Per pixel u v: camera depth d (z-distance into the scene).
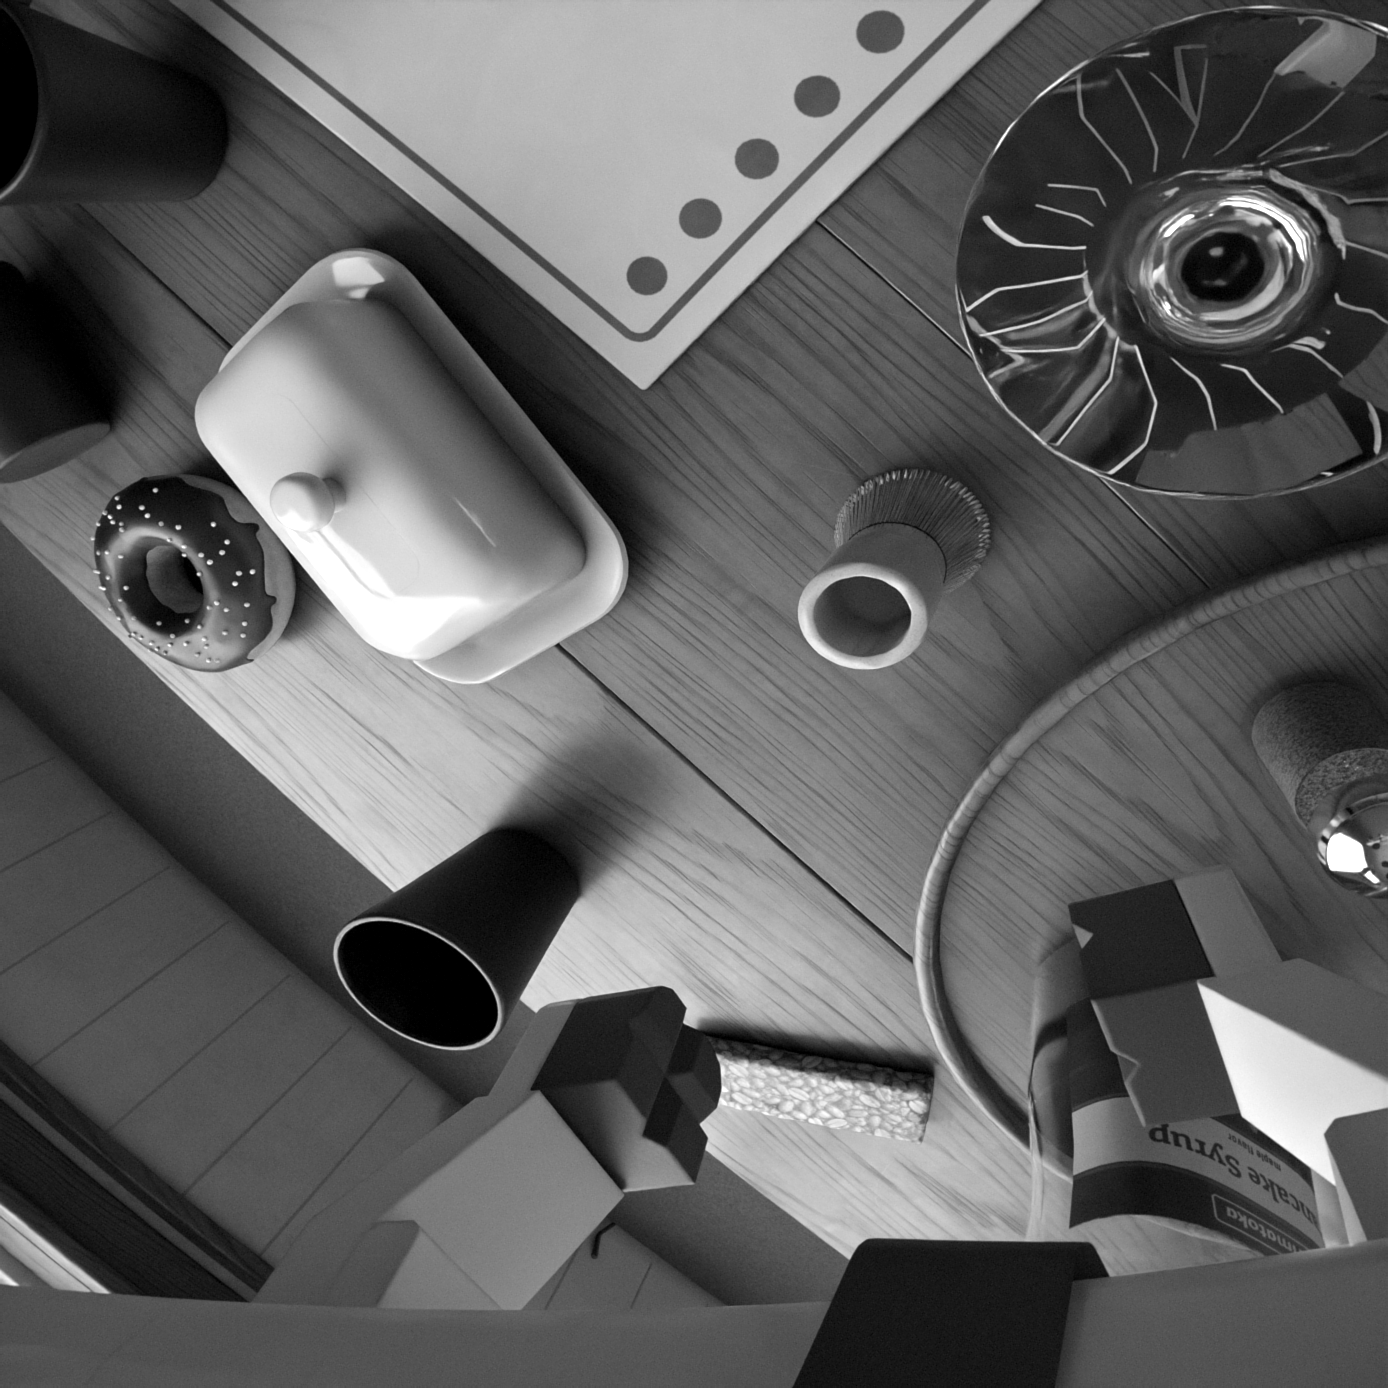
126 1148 0.805
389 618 0.335
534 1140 0.085
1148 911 0.076
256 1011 0.989
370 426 0.309
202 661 0.410
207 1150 0.852
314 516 0.305
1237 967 0.066
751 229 0.296
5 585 0.949
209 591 0.387
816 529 0.336
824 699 0.362
